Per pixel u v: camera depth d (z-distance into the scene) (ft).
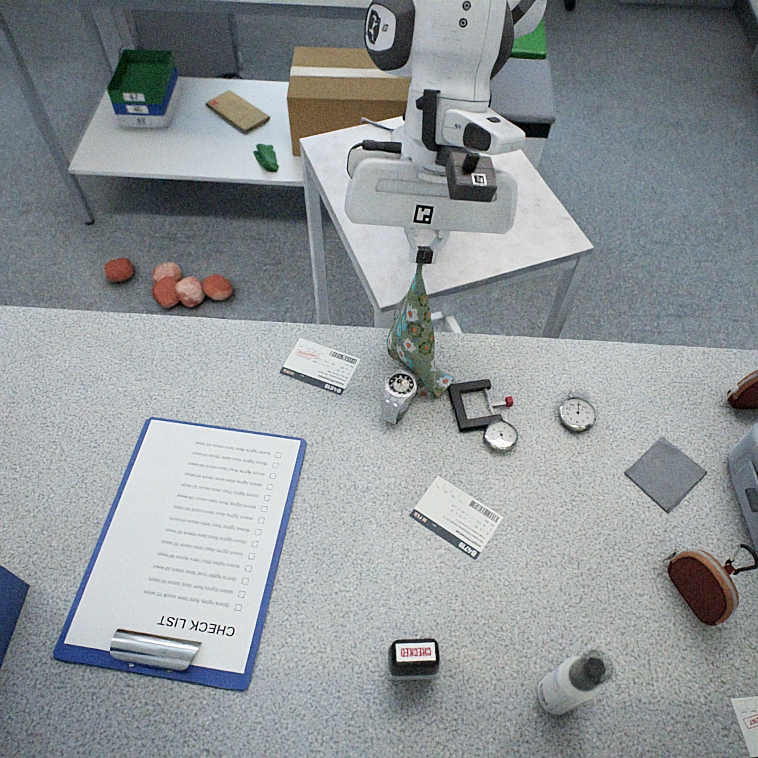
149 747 2.339
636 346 3.337
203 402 3.119
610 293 7.416
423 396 3.155
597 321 7.194
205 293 7.328
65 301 7.236
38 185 8.246
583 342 3.345
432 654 2.293
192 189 8.248
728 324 7.198
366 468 2.944
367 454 2.982
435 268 3.686
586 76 9.700
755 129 9.074
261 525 2.777
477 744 2.359
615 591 2.663
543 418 3.099
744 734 2.387
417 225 2.563
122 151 7.376
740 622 2.604
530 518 2.827
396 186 2.482
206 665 2.475
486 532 2.788
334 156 4.196
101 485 2.881
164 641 2.499
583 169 8.565
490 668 2.498
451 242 3.798
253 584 2.642
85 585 2.635
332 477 2.918
